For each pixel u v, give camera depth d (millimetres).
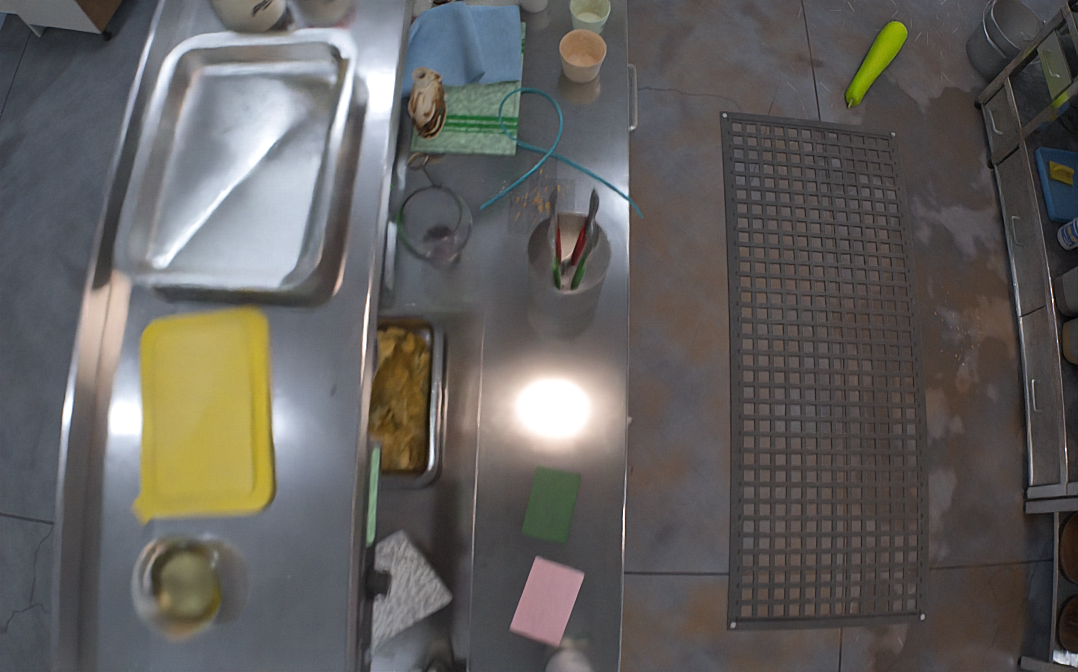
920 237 2027
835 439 1904
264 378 584
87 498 572
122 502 571
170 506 562
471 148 1156
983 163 2081
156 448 572
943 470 1887
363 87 647
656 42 2160
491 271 1118
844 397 1932
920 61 2158
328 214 621
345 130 638
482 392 1080
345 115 605
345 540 565
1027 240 1896
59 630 517
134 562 561
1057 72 1644
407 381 1054
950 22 2198
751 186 2053
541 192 1144
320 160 627
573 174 1150
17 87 2183
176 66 621
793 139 2085
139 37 2202
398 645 1001
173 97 623
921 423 1909
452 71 1169
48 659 1787
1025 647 1774
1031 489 1819
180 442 573
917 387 1930
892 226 2028
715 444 1910
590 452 1062
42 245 2048
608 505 1046
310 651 547
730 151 2076
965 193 2058
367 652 608
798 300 1983
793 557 1847
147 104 640
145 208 603
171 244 613
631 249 2020
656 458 1904
